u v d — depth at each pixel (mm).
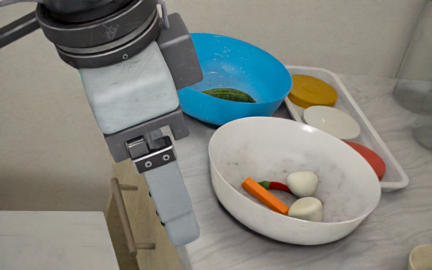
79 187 1687
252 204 984
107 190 1709
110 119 477
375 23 1641
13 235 898
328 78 1436
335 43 1644
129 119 481
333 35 1633
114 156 493
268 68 1315
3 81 1512
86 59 485
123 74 478
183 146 1184
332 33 1629
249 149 1153
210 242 1024
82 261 890
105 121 477
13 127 1571
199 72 525
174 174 512
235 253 1019
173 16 527
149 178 508
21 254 877
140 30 485
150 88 473
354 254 1073
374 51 1679
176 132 496
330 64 1670
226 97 1246
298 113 1331
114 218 1532
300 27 1603
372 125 1365
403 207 1188
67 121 1593
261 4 1554
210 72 1336
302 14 1588
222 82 1332
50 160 1633
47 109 1567
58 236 913
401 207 1187
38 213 936
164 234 1125
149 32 490
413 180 1255
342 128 1296
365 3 1609
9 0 491
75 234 922
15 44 1477
